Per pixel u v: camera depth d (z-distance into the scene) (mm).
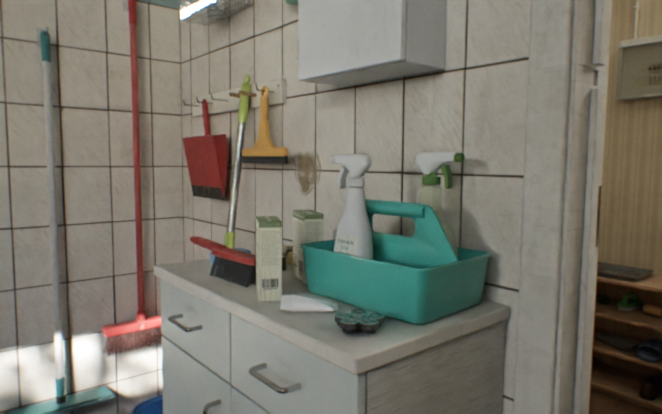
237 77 1614
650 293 2395
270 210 1500
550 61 800
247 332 886
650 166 2385
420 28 919
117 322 1866
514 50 863
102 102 1775
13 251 1633
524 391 865
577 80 785
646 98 2384
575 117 790
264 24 1475
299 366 765
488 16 898
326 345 692
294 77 1370
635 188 2441
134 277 1894
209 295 972
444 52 970
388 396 703
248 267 1035
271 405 835
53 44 1663
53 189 1634
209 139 1619
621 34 2454
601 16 800
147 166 1896
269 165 1493
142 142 1876
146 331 1867
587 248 835
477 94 924
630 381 2367
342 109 1222
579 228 830
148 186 1903
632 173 2448
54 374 1739
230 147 1675
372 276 826
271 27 1447
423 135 1029
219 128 1728
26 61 1616
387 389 700
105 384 1856
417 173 1049
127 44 1815
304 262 1031
